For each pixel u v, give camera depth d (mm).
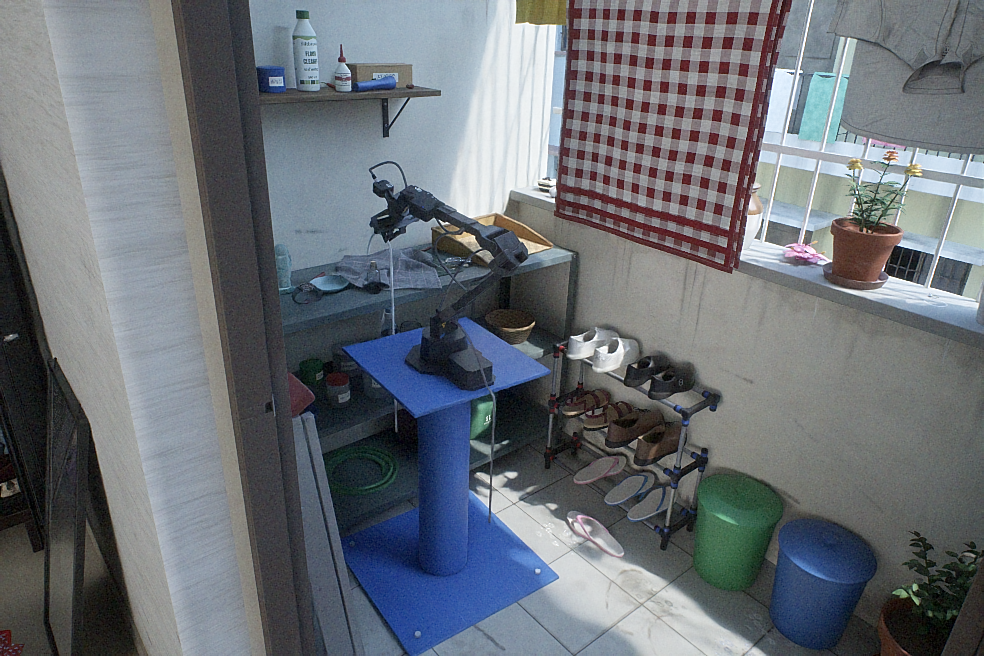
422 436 1975
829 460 2041
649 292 2418
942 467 1798
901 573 1954
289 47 2027
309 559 1455
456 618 2012
